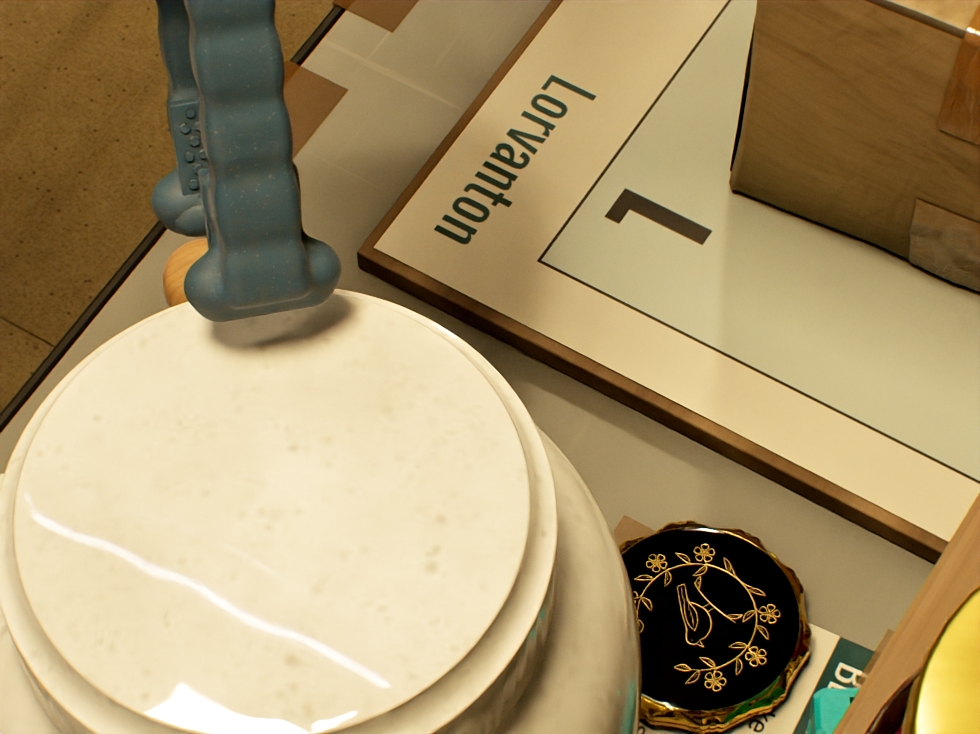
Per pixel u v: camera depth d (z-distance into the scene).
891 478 1.038
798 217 1.098
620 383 1.062
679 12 1.151
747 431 1.049
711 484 1.052
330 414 0.761
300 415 0.761
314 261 0.755
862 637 1.018
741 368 1.063
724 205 1.102
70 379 0.782
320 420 0.760
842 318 1.074
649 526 1.043
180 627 0.730
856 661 1.012
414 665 0.725
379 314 0.780
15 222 2.160
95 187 2.176
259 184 0.736
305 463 0.753
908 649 0.466
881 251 1.089
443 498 0.748
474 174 1.111
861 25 0.981
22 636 0.742
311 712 0.719
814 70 1.010
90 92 2.222
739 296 1.080
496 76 1.137
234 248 0.742
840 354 1.066
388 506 0.746
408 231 1.098
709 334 1.071
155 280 1.103
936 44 0.969
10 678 0.781
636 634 0.821
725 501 1.048
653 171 1.110
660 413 1.059
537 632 0.753
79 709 0.731
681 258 1.089
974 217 1.026
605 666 0.792
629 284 1.084
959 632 0.351
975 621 0.352
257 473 0.751
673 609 1.009
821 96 1.018
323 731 0.717
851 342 1.068
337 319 0.779
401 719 0.724
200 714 0.719
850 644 1.016
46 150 2.194
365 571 0.737
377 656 0.726
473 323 1.086
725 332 1.072
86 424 0.763
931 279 1.082
